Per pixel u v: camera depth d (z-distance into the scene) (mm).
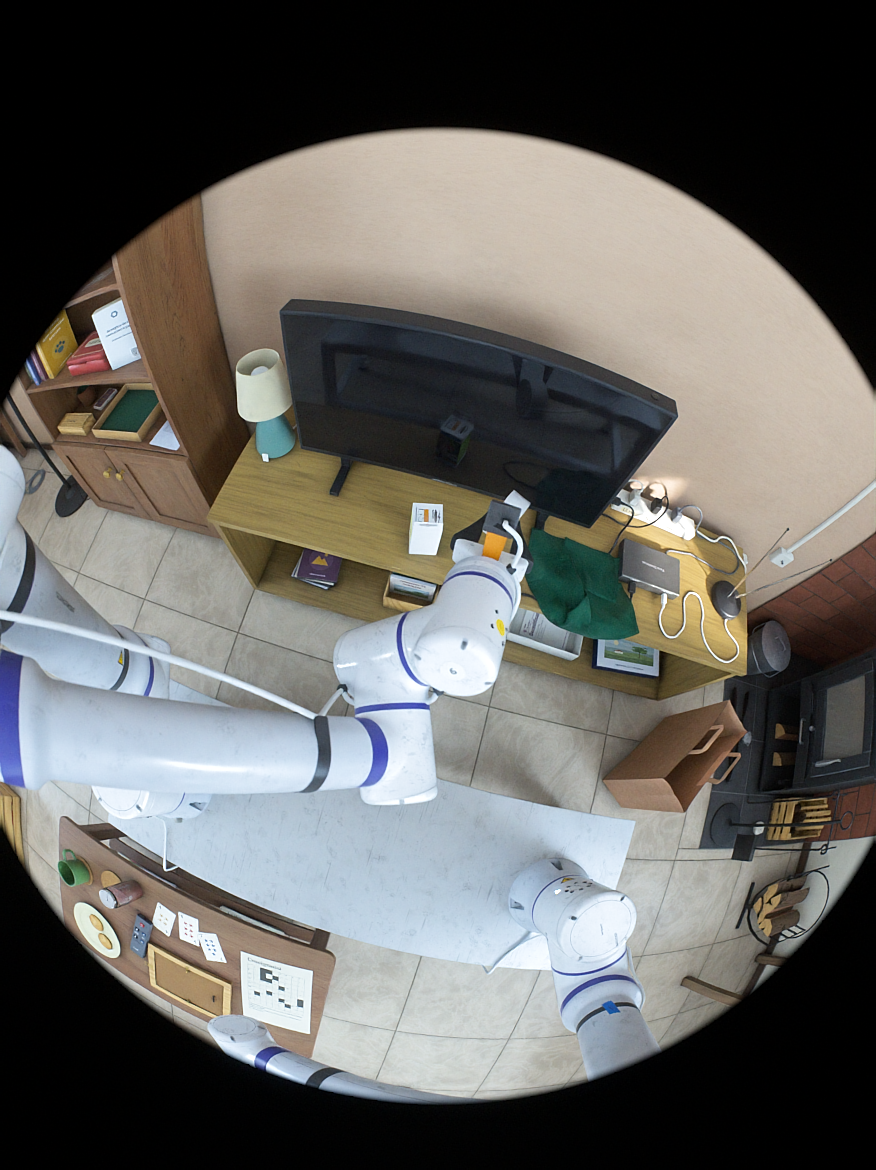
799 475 857
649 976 1193
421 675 535
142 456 1040
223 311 853
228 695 1399
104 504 1430
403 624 555
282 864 836
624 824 953
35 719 201
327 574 1436
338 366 741
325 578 1431
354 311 627
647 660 1494
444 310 810
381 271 727
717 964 1201
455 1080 943
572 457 834
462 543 670
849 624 1328
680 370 766
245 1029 329
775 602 1438
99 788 575
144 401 1080
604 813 1425
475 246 631
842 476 759
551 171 406
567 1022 503
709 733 1360
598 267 602
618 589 1057
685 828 1430
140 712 297
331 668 1478
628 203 424
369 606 1478
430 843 896
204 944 760
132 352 732
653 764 1248
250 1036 312
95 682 486
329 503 1043
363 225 606
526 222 547
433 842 898
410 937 814
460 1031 1070
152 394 1091
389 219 588
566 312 736
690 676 1321
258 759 373
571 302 708
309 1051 669
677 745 1242
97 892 731
